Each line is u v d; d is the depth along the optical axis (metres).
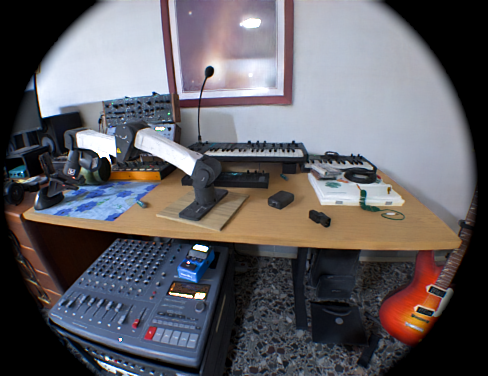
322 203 0.644
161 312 0.562
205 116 1.192
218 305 0.620
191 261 0.697
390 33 0.868
